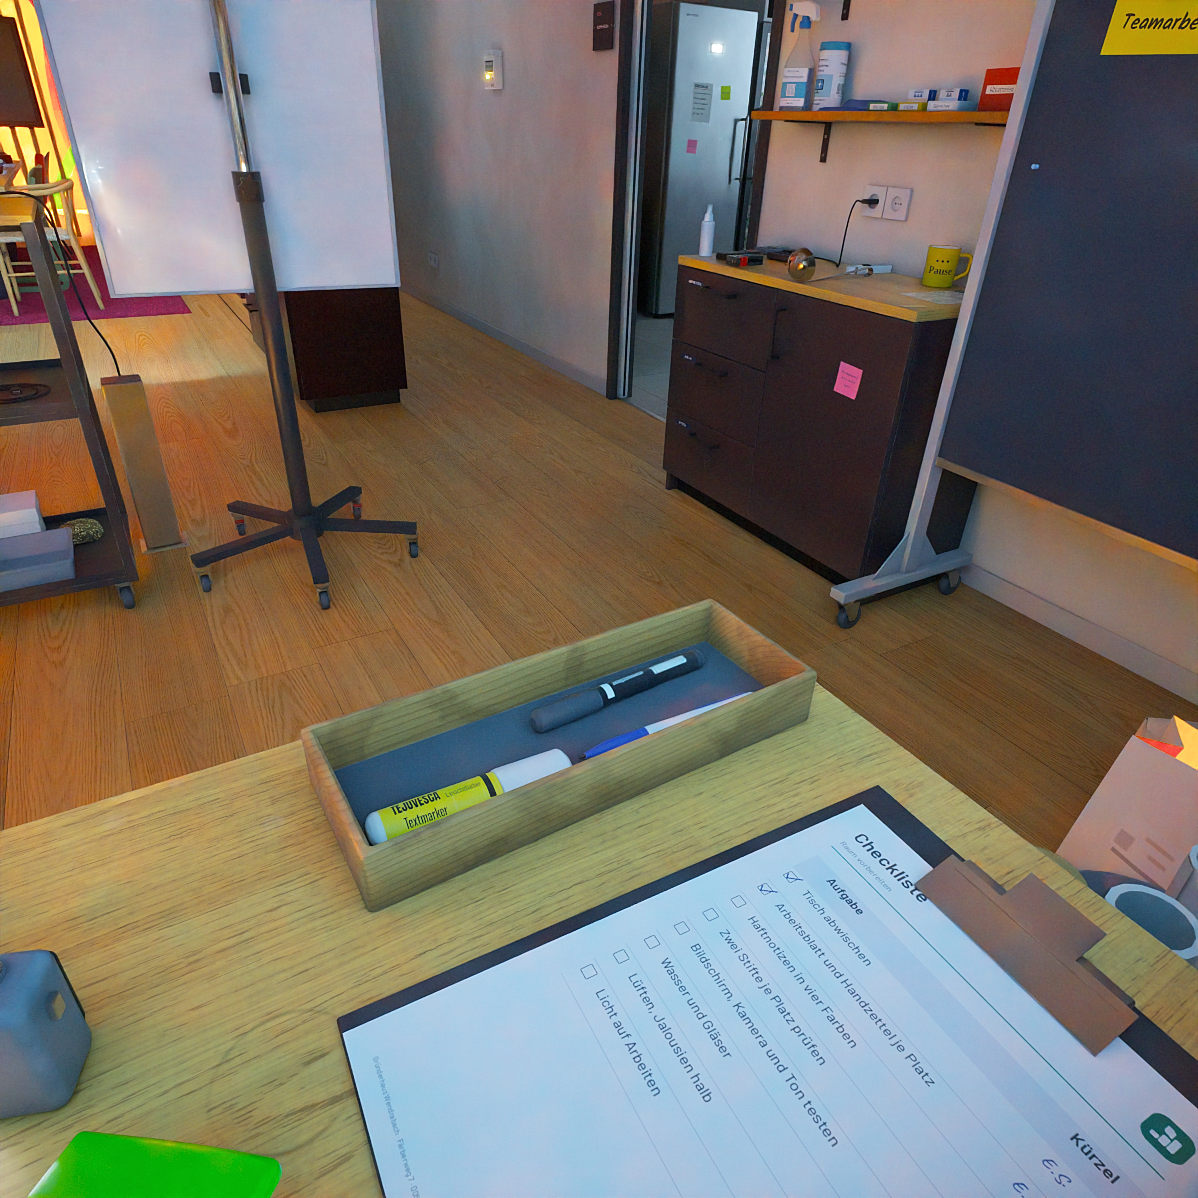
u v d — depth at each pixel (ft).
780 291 7.162
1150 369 4.998
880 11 7.189
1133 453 5.196
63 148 31.671
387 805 1.462
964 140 6.793
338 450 10.413
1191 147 4.555
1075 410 5.457
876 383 6.478
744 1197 0.951
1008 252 5.611
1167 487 5.067
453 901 1.314
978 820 1.509
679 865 1.393
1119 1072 1.094
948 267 6.901
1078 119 5.030
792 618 7.144
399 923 1.274
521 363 14.517
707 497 9.166
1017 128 5.318
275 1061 1.082
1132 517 5.292
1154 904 1.852
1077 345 5.348
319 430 11.048
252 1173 0.746
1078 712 6.091
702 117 16.457
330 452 10.332
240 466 9.821
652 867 1.388
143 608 6.940
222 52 5.720
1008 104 5.881
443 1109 1.026
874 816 1.493
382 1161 0.972
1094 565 6.668
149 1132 1.002
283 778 1.546
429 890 1.331
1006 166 5.435
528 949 1.231
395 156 18.660
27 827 1.420
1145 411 5.077
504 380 13.513
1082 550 6.727
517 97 13.144
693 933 1.263
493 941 1.252
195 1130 1.005
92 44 5.601
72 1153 0.840
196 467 9.748
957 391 6.209
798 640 6.835
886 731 5.822
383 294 11.331
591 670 1.801
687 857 1.409
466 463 10.151
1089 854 4.642
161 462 7.556
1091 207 5.081
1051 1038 1.133
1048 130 5.199
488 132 14.322
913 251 7.460
